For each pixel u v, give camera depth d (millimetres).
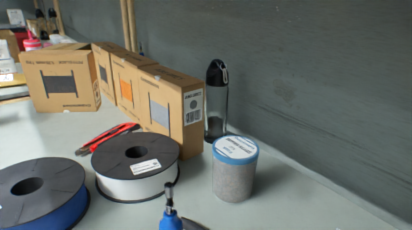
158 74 691
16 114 925
